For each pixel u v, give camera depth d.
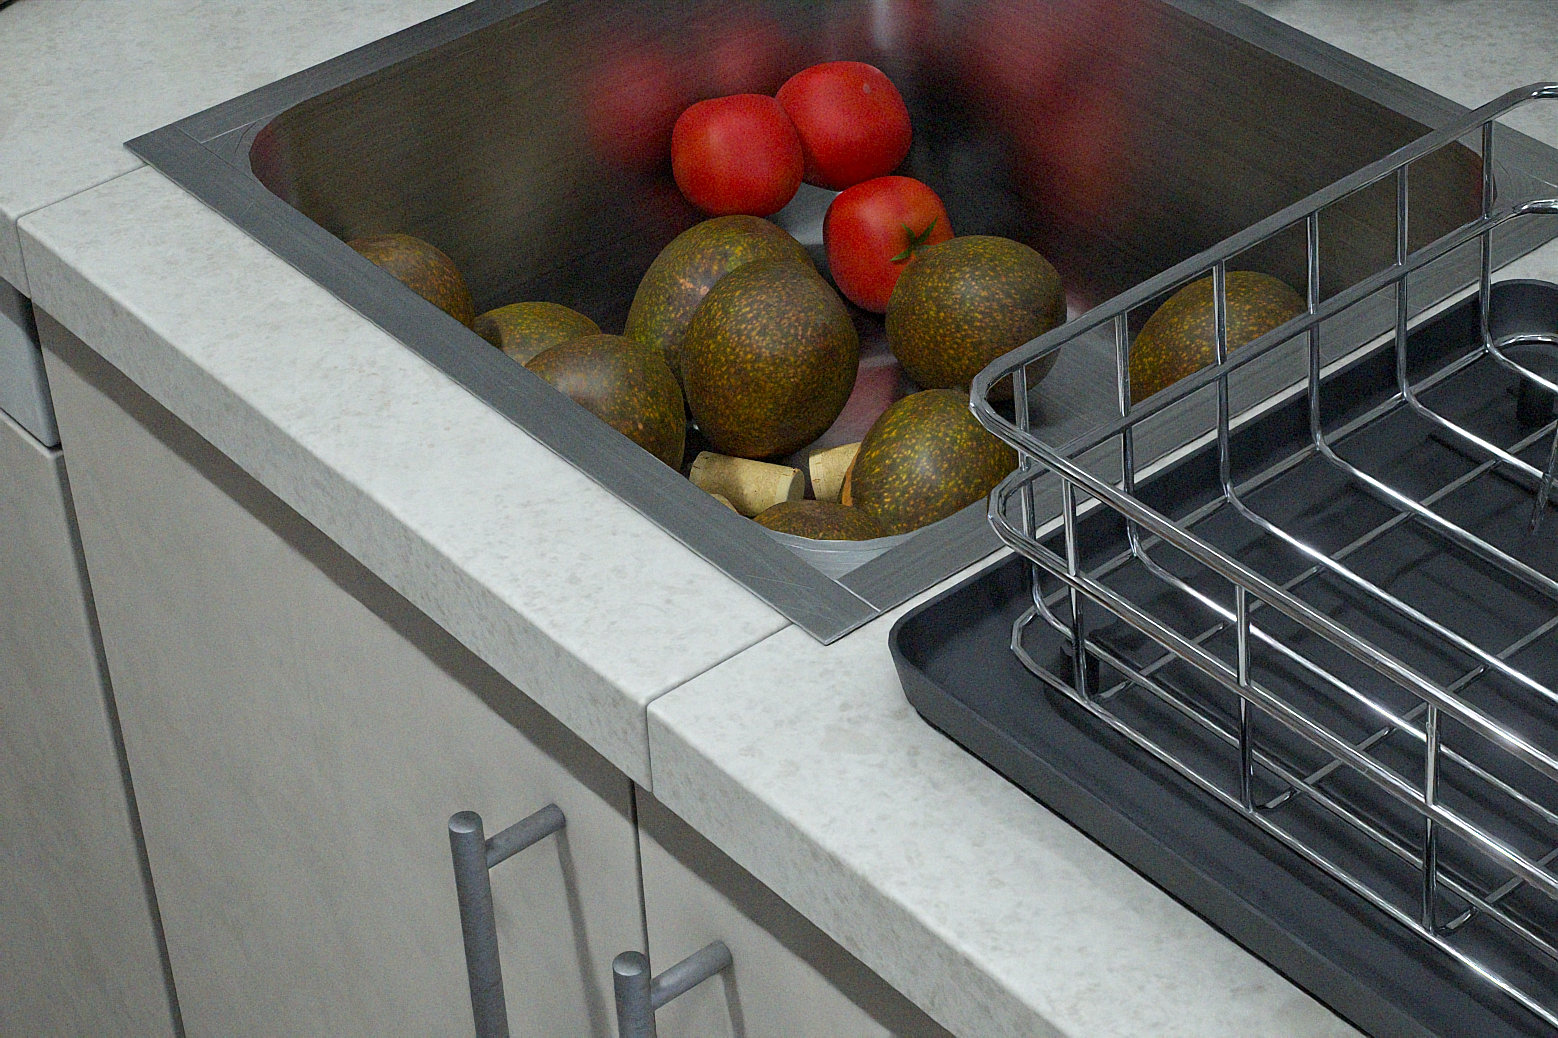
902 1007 1.013
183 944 1.552
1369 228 1.326
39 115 1.339
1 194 1.289
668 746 1.019
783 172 1.437
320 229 1.253
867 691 1.021
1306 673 1.013
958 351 1.385
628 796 1.104
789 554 1.076
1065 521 0.928
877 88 1.478
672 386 1.310
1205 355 1.334
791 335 1.332
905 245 1.461
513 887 1.213
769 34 1.486
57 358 1.358
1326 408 1.109
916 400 1.301
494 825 1.203
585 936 1.180
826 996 1.050
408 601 1.180
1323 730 0.881
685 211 1.495
